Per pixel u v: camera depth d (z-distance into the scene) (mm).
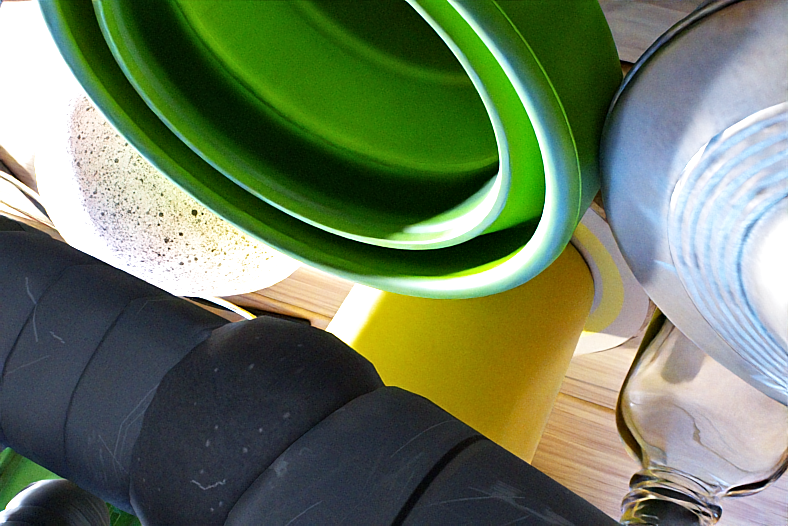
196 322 122
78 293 124
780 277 253
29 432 124
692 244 269
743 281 267
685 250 272
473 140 325
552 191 272
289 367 116
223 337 120
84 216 399
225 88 334
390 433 112
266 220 343
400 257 337
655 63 246
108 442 120
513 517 107
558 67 255
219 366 117
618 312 418
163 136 339
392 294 383
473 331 376
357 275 335
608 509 537
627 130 261
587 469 519
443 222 313
